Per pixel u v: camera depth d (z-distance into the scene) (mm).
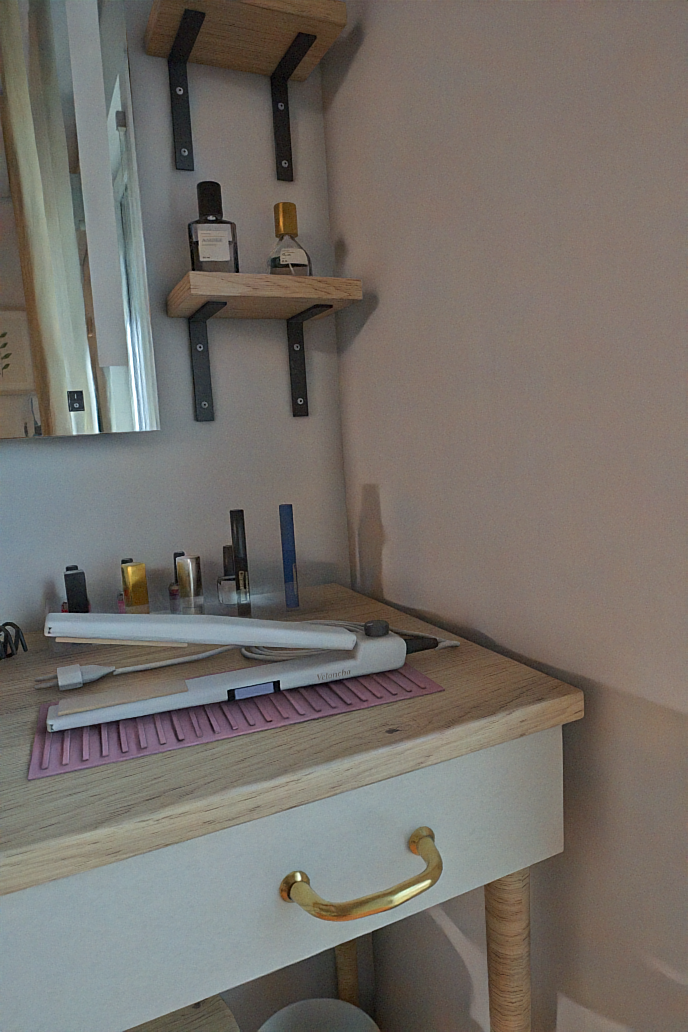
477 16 565
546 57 500
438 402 685
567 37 479
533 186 528
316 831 426
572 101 482
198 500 830
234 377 836
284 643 514
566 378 519
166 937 389
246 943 411
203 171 798
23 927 354
